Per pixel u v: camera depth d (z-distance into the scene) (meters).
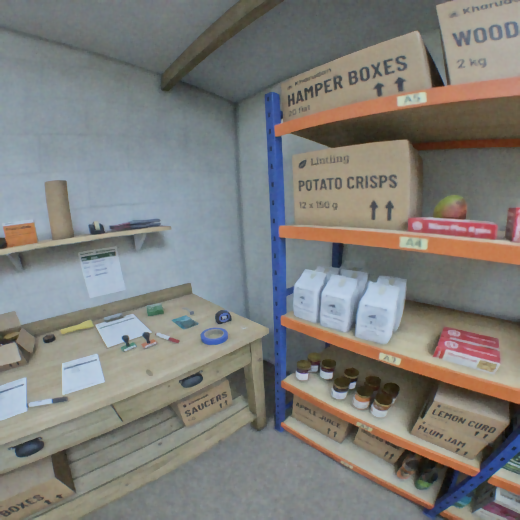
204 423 1.107
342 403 0.883
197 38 0.779
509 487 0.365
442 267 0.888
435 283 0.923
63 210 0.837
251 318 1.971
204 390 1.110
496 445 0.507
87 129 0.922
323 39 0.772
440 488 0.625
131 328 1.011
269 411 1.390
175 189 1.356
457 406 0.532
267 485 0.844
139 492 0.752
